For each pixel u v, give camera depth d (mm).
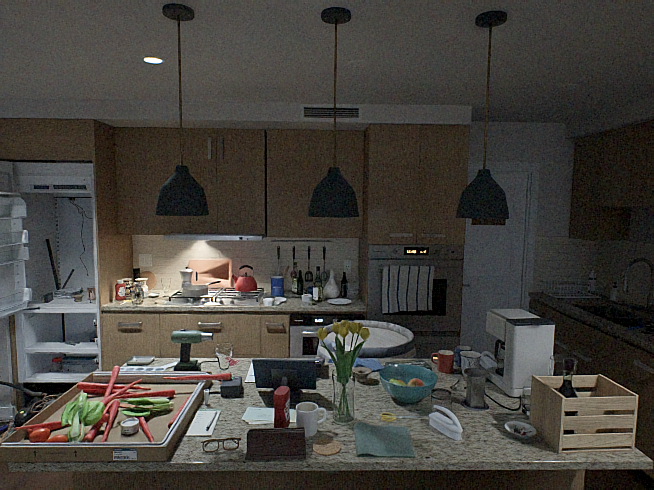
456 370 2221
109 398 1773
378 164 3425
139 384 2002
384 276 3436
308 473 1748
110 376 2010
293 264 4063
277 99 3245
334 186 1737
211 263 4092
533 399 1646
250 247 4100
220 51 2209
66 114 3314
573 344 3480
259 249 4103
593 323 3210
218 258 4103
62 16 1805
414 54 2222
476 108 3478
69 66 2489
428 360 2357
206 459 1436
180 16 1739
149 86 2911
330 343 2549
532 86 2805
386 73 2556
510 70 2472
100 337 3510
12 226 3294
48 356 3869
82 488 1732
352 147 3742
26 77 2726
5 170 3264
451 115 3381
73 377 3607
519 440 1572
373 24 1851
